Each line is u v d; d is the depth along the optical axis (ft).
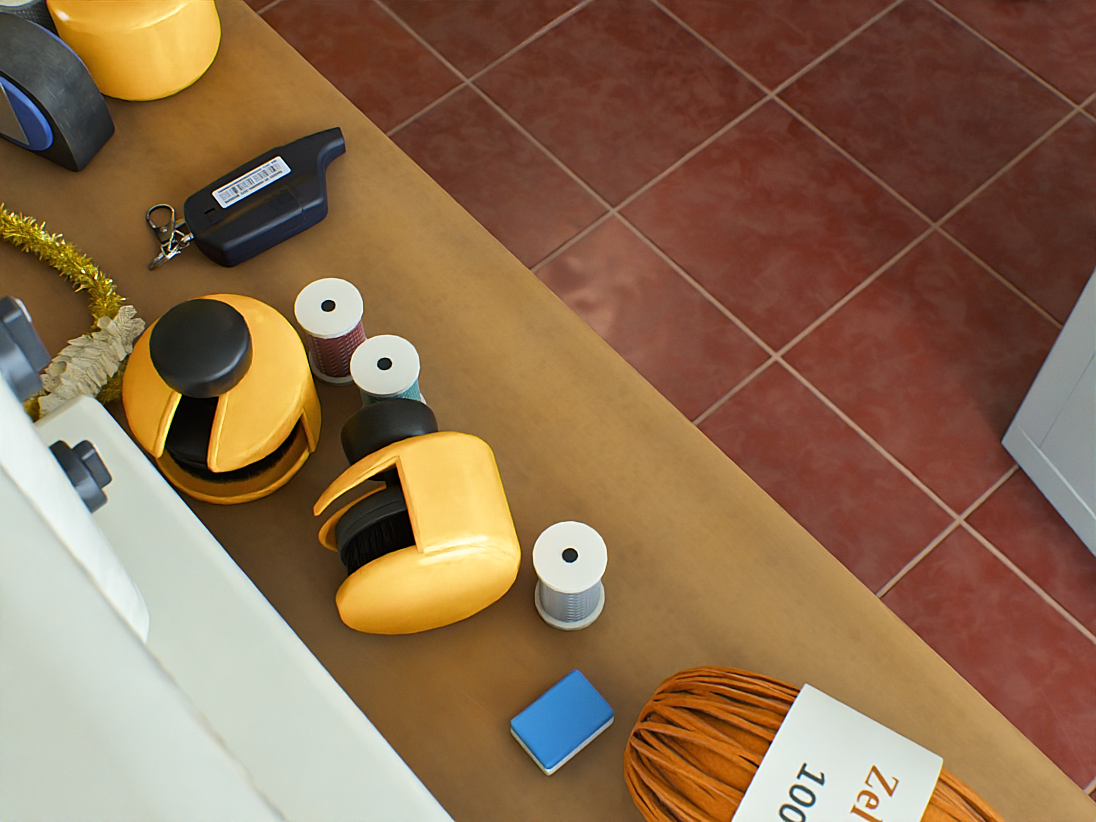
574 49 5.927
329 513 2.175
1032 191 5.581
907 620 4.734
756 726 1.758
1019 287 5.366
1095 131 5.725
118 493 1.917
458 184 5.591
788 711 1.775
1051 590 4.786
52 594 1.106
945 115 5.762
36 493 1.414
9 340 1.447
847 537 4.876
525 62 5.892
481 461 1.987
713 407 5.124
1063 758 4.515
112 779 1.026
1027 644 4.696
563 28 5.982
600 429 2.245
